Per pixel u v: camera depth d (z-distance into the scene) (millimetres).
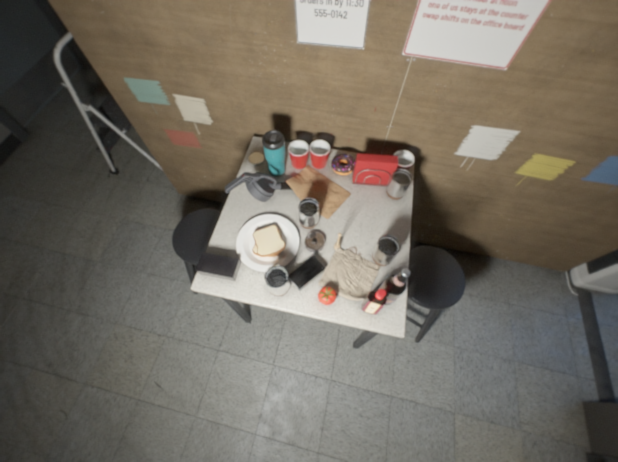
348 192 1143
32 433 1396
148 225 1929
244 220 1089
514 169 1160
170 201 2017
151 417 1423
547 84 862
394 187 1064
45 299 1702
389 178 1115
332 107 1107
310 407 1437
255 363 1532
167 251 1839
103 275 1768
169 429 1399
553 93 879
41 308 1677
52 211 1987
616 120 905
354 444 1366
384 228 1069
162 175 2125
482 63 853
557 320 1622
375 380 1490
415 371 1508
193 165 1666
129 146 2261
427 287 1262
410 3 769
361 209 1108
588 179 1118
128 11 967
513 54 814
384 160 1055
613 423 1274
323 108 1120
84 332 1613
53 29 2419
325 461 1337
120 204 2009
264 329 1612
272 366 1525
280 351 1559
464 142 1104
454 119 1031
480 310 1651
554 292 1697
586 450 1349
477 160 1164
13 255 1835
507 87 895
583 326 1606
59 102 2507
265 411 1431
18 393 1476
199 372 1514
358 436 1380
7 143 2192
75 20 1042
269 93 1119
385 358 1538
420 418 1412
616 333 1588
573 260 1603
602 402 1434
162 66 1126
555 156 1065
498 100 936
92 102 2504
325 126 1195
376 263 995
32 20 2261
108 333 1609
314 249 1012
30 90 2342
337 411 1429
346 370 1513
